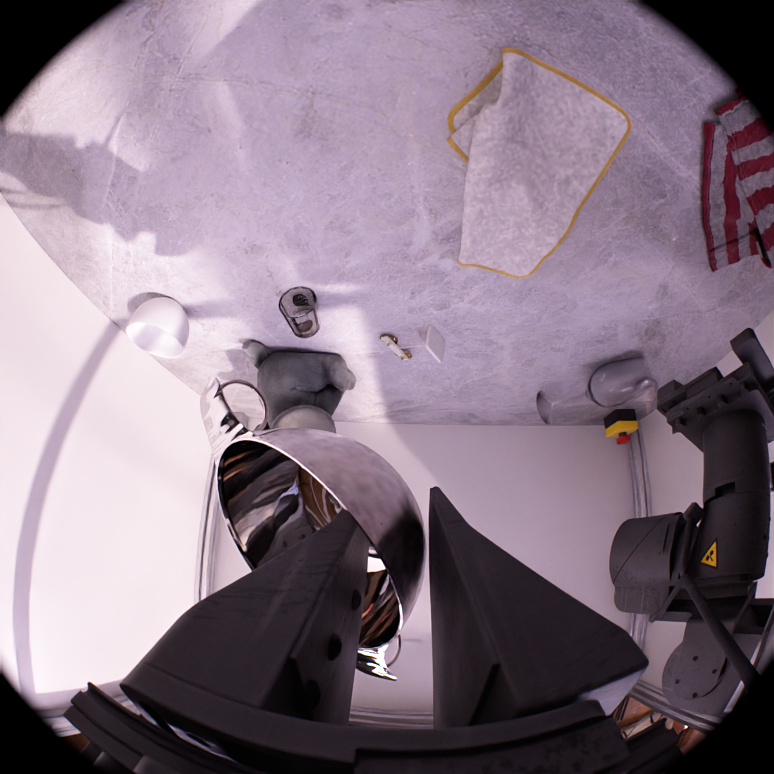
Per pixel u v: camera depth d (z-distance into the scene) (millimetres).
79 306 361
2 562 155
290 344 516
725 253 199
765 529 66
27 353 260
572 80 123
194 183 235
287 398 484
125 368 494
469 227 276
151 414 574
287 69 144
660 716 700
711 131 88
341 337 490
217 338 505
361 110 183
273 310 433
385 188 255
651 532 145
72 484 348
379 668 87
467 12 93
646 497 637
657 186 181
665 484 578
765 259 142
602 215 237
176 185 233
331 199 268
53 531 284
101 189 207
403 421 822
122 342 480
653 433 656
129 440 505
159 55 96
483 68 137
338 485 75
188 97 147
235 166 225
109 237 275
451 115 180
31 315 259
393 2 91
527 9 77
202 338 505
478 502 733
